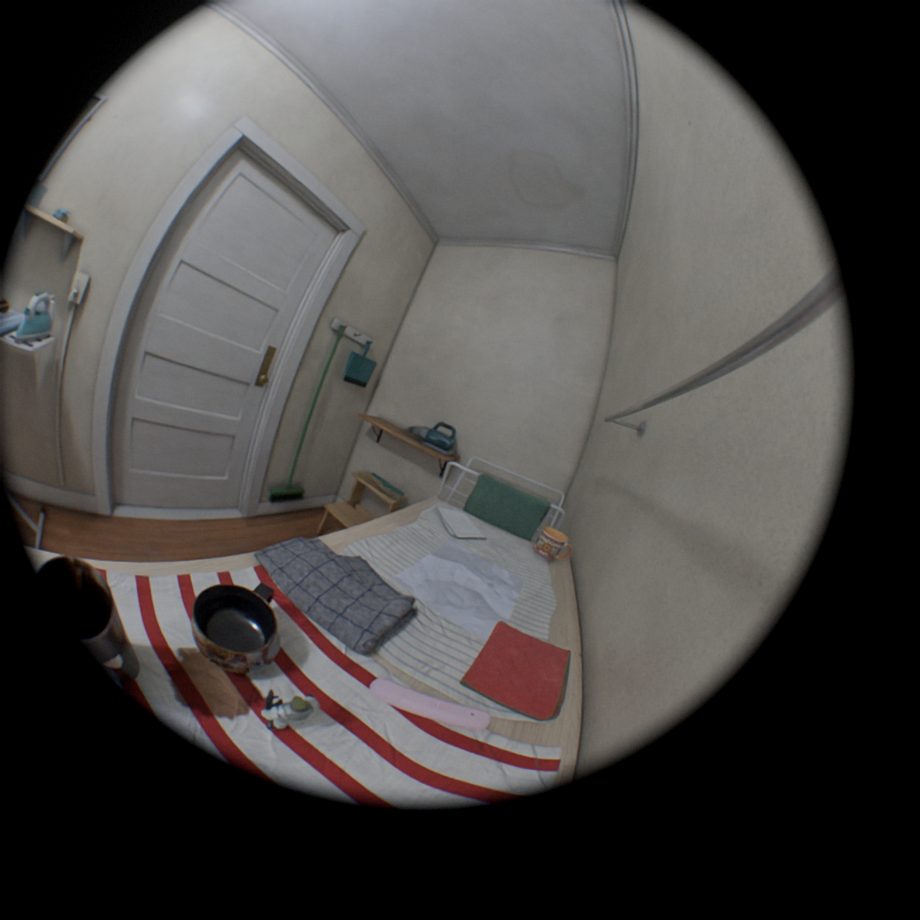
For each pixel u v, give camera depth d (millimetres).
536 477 1266
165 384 773
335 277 1364
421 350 1878
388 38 379
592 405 1212
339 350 1586
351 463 1921
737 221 103
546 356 1419
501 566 482
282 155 791
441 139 1005
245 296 1040
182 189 503
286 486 1396
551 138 746
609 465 640
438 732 67
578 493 902
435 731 69
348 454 1925
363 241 1462
